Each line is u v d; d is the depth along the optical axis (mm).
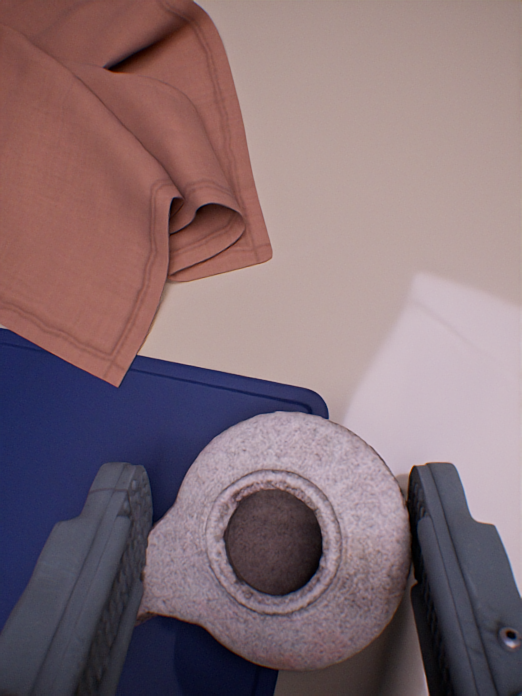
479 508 181
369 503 149
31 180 222
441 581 120
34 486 198
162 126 200
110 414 201
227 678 176
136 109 205
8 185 224
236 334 204
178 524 164
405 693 171
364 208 209
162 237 194
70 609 117
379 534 147
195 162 196
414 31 225
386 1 230
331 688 173
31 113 218
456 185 208
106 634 131
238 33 234
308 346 200
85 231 214
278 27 233
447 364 193
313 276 206
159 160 205
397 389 193
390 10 229
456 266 200
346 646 147
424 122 215
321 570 145
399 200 209
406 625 175
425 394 191
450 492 142
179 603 161
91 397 203
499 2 224
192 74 231
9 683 103
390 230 206
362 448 155
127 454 197
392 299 200
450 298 198
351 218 209
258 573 178
